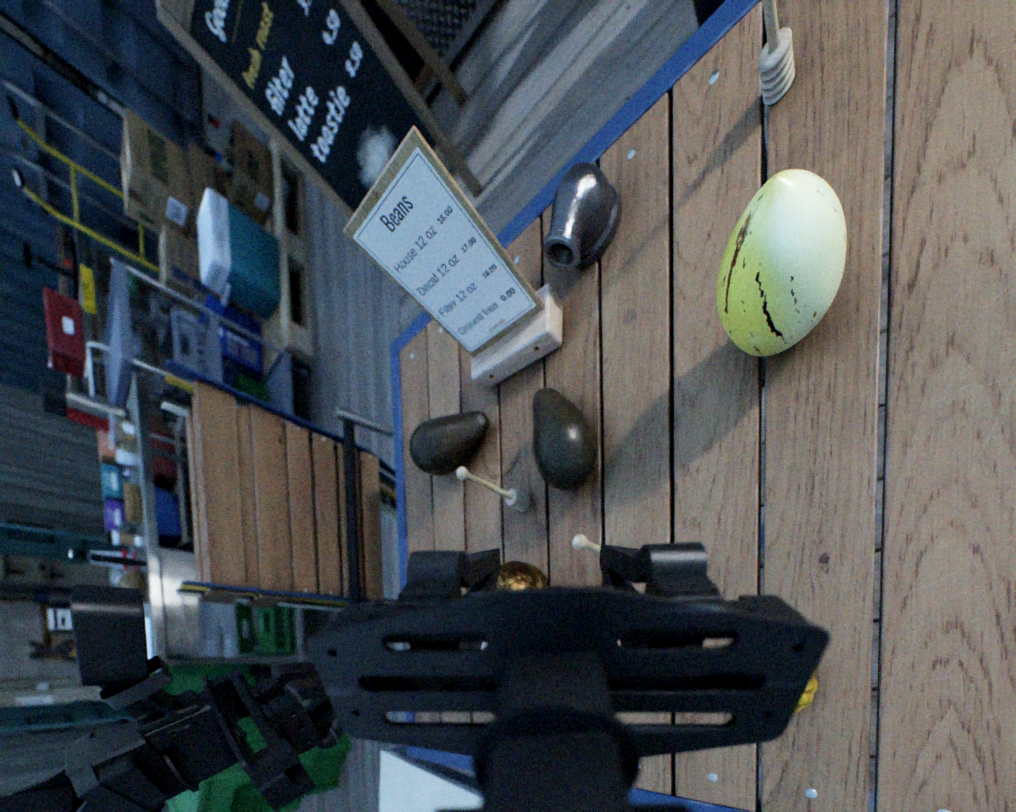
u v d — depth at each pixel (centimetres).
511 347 43.6
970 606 24.7
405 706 12.8
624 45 107.1
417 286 39.2
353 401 212.0
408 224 33.8
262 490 83.6
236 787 189.1
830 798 29.9
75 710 285.8
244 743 26.0
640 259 36.8
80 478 306.7
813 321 26.4
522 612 10.5
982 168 23.4
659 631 12.2
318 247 227.1
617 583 18.5
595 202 35.8
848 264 27.5
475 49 141.5
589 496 41.8
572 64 117.4
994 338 23.5
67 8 290.0
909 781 27.0
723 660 10.9
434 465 50.7
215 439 76.8
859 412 27.6
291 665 29.3
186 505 350.9
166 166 219.3
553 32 121.0
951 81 24.0
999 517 23.8
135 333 290.9
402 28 125.2
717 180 32.3
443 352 55.5
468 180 140.6
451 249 35.6
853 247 27.3
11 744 285.3
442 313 41.9
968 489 24.5
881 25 25.7
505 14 132.1
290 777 23.4
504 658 11.4
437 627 10.9
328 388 229.5
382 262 37.2
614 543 40.3
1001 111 22.8
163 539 328.8
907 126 25.3
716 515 33.9
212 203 204.9
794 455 30.1
